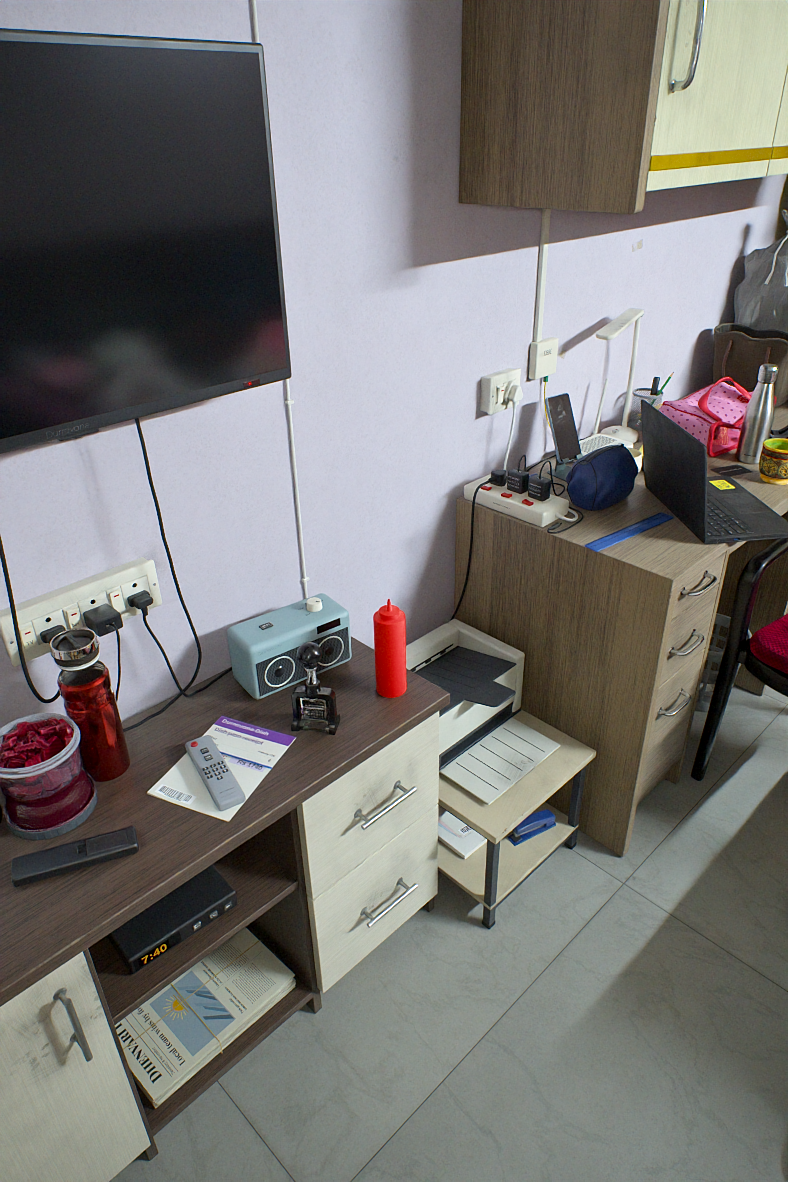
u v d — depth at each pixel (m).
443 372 1.661
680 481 1.641
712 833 1.934
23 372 0.947
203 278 1.067
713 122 1.349
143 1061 1.377
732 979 1.607
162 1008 1.460
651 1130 1.370
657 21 1.151
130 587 1.267
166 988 1.493
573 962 1.645
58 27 0.958
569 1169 1.321
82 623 1.230
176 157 0.985
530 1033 1.518
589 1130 1.371
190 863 1.106
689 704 1.915
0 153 0.851
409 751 1.427
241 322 1.132
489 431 1.844
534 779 1.683
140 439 1.137
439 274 1.552
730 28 1.286
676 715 1.874
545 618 1.758
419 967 1.640
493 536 1.779
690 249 2.197
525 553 1.728
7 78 0.832
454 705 1.649
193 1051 1.391
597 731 1.774
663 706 1.786
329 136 1.272
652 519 1.701
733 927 1.710
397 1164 1.331
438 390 1.669
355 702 1.408
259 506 1.439
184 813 1.187
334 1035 1.521
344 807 1.345
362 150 1.326
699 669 1.874
